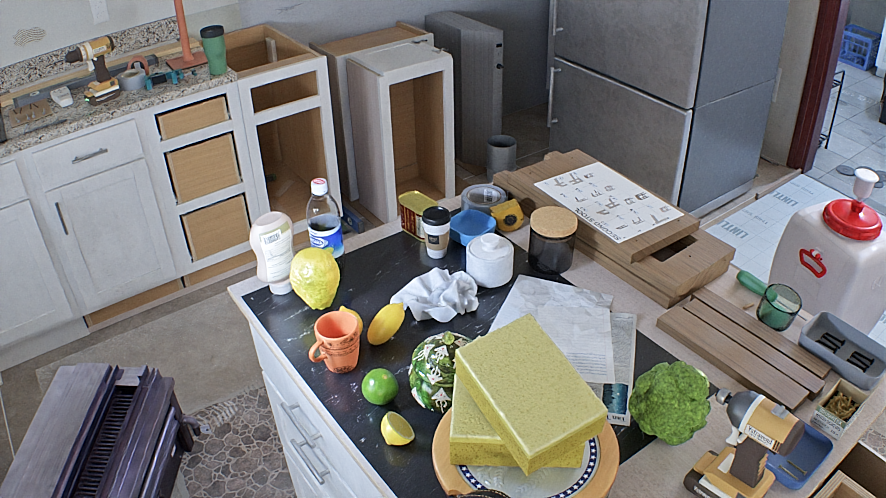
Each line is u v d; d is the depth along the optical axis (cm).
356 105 317.1
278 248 141.6
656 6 275.7
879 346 124.8
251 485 215.0
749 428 91.4
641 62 294.6
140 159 245.6
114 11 270.5
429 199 163.7
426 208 160.2
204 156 263.2
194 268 283.8
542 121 429.3
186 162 259.7
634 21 288.7
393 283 151.3
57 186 231.7
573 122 345.9
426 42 335.5
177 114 248.2
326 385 126.9
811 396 119.0
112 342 270.6
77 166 231.4
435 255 157.5
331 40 341.4
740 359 126.4
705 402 107.4
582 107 336.5
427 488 108.1
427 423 119.2
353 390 125.8
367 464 112.3
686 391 107.1
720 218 337.4
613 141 327.6
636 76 300.2
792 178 368.1
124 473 181.6
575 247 160.4
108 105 233.1
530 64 429.6
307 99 277.8
